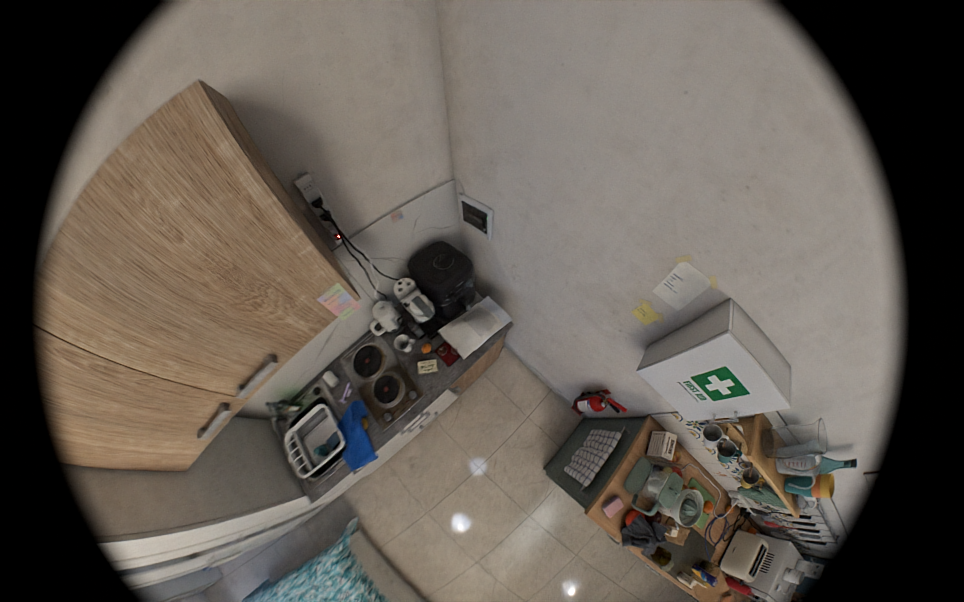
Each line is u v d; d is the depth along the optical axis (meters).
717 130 0.166
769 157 0.116
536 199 0.636
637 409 0.889
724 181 0.209
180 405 0.233
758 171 0.145
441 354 1.030
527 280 0.998
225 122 0.126
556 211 0.609
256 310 0.329
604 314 0.730
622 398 0.950
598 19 0.158
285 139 0.343
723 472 0.501
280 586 0.504
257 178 0.206
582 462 0.947
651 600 0.594
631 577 0.783
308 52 0.224
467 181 0.822
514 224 0.803
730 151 0.169
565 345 1.103
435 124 0.614
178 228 0.143
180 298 0.185
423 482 1.381
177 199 0.123
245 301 0.299
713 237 0.287
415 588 0.910
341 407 0.916
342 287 0.484
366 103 0.418
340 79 0.324
